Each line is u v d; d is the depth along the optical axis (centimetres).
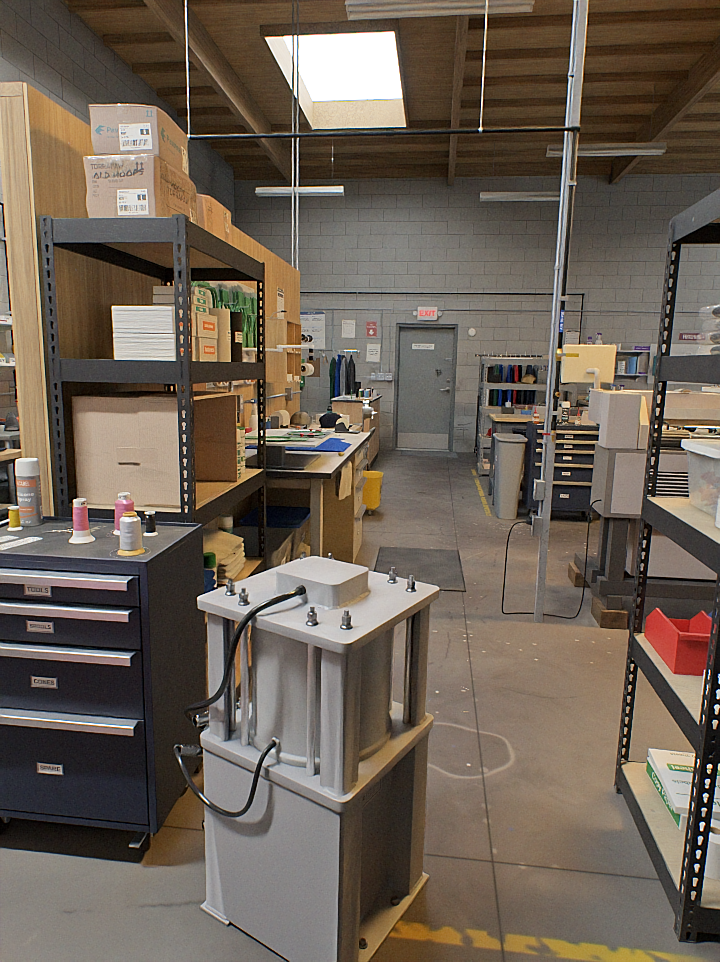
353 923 147.9
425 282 1039.2
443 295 1039.2
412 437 1097.2
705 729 151.2
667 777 197.7
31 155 193.9
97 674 170.4
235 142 919.6
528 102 754.6
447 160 987.3
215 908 165.4
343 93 811.2
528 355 1005.0
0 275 500.8
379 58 716.8
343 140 901.3
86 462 214.7
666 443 337.1
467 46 635.0
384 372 1071.8
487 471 836.9
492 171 995.0
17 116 192.1
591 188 985.7
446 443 1091.8
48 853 185.7
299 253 1055.7
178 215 191.7
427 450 1088.4
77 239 196.9
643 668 196.4
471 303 1035.9
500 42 625.9
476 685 288.5
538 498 348.8
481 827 199.6
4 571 166.8
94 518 206.4
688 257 985.4
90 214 203.4
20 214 197.0
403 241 1032.6
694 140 881.2
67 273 215.1
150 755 172.9
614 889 176.7
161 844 190.0
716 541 150.2
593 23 572.6
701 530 160.7
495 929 163.4
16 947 155.9
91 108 198.5
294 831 145.7
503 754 237.4
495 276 1024.5
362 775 145.2
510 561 474.3
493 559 478.4
